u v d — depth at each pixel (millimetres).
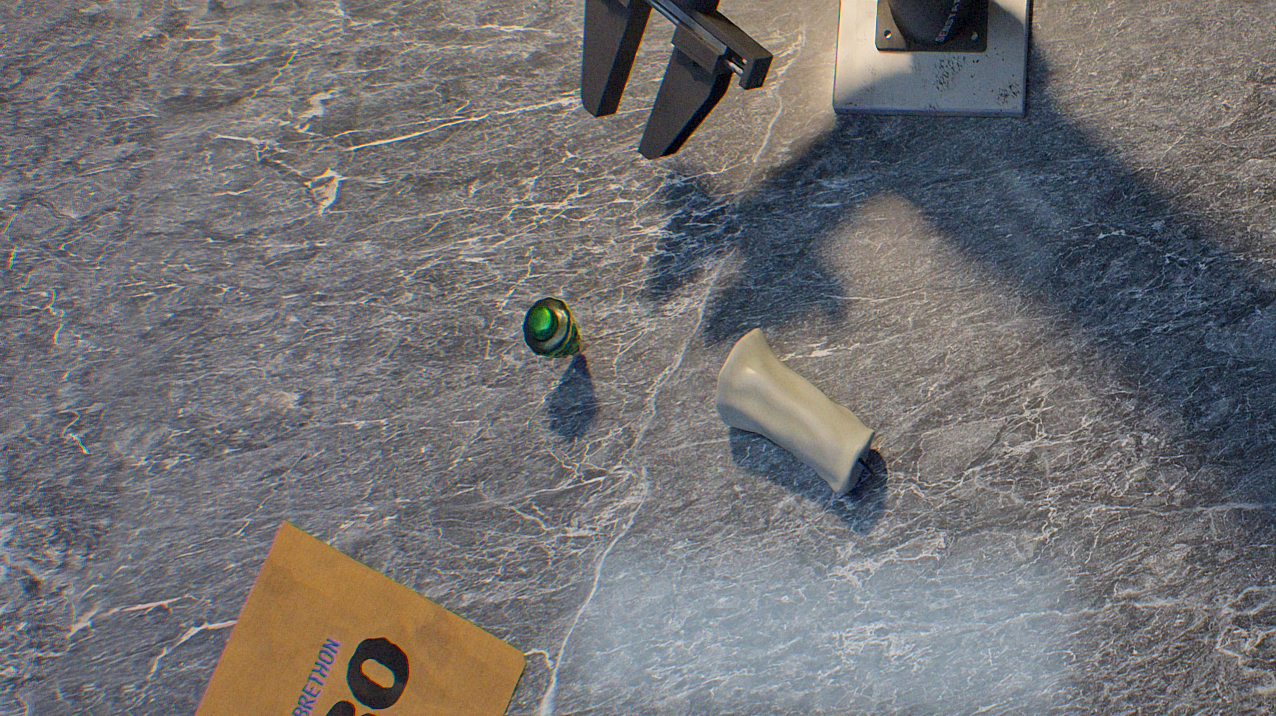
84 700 1028
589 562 1044
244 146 1116
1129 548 1040
